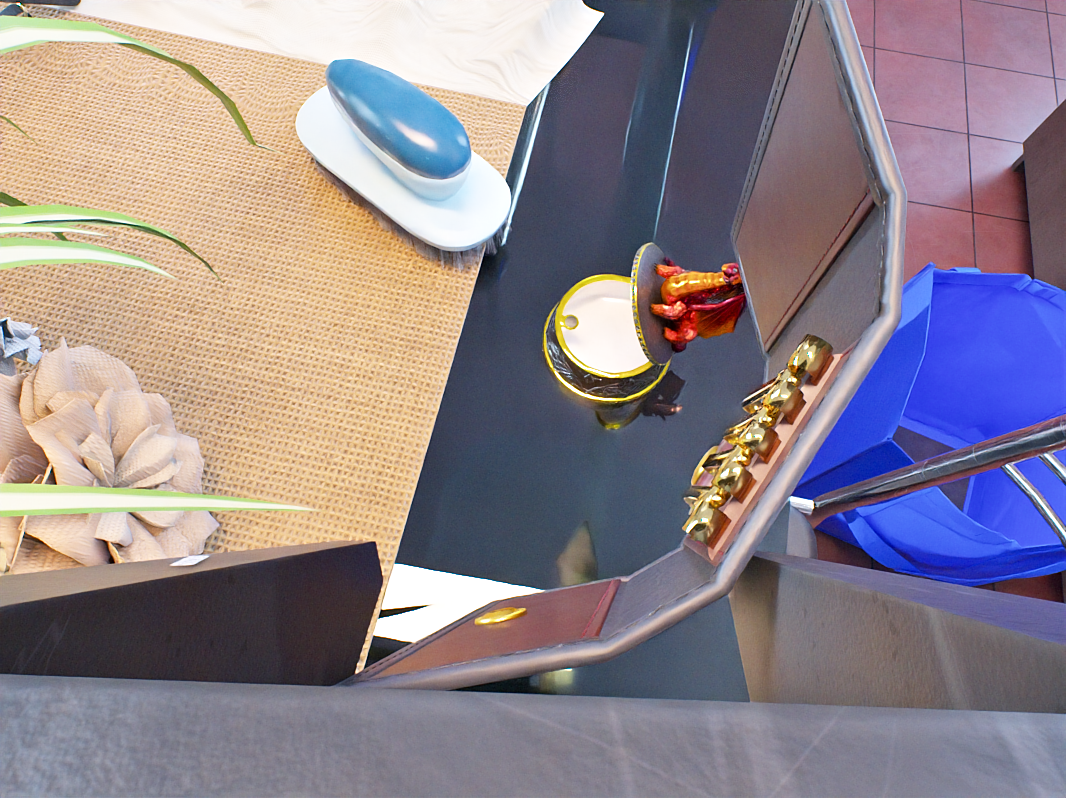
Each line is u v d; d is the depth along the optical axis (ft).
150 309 1.403
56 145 1.529
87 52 1.623
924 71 5.041
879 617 0.201
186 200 1.496
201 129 1.563
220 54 1.640
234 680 0.237
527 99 1.634
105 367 1.082
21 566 0.839
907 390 2.783
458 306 1.438
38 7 1.664
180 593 0.204
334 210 1.505
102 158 1.523
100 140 1.539
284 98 1.604
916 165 4.738
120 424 1.049
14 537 0.836
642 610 0.358
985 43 5.167
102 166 1.516
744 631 0.364
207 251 1.455
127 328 1.386
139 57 1.625
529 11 1.606
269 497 1.282
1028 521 3.317
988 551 2.728
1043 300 3.098
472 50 1.674
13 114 1.553
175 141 1.548
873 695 0.205
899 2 5.274
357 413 1.347
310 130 1.444
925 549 3.003
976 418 3.866
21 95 1.572
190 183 1.511
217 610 0.225
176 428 1.320
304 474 1.300
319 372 1.373
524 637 0.371
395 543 1.264
